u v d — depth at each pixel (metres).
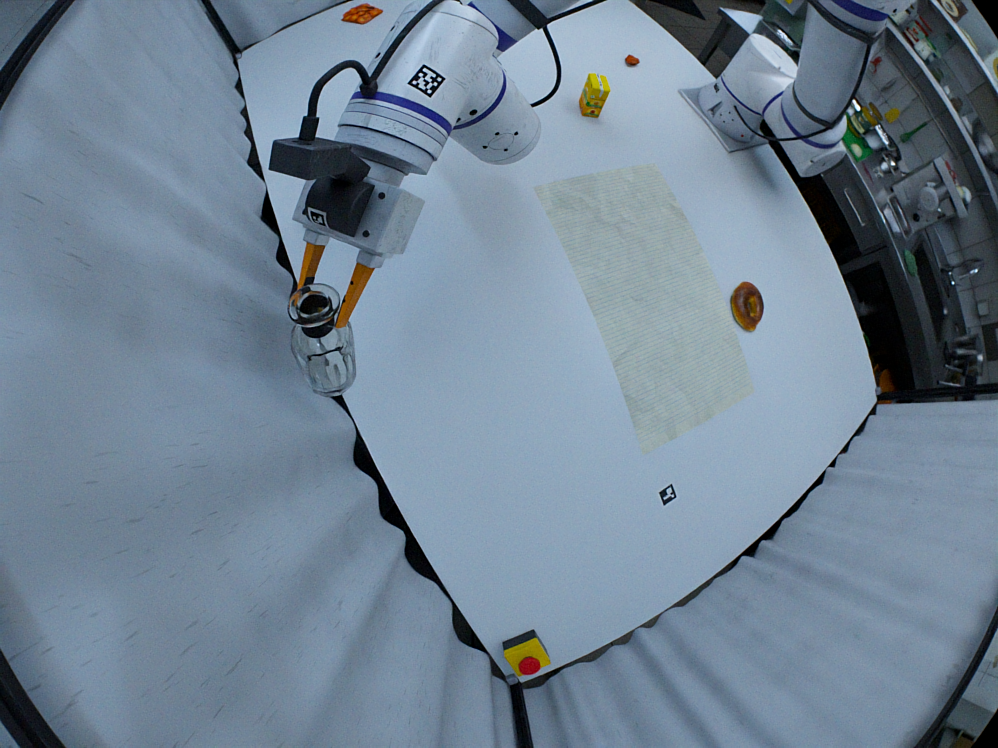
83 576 0.095
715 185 0.694
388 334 0.663
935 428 0.376
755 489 0.640
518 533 0.637
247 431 0.319
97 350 0.171
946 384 0.584
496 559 0.633
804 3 0.453
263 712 0.148
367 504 0.565
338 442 0.558
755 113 0.586
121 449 0.155
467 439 0.649
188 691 0.108
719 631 0.482
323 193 0.271
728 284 0.674
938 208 0.441
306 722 0.165
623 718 0.411
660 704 0.398
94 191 0.173
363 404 0.653
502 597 0.626
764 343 0.665
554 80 0.713
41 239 0.114
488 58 0.266
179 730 0.084
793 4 0.496
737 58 0.500
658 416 0.652
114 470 0.143
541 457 0.647
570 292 0.669
